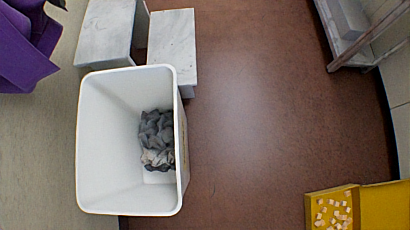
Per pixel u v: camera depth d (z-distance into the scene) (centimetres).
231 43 110.6
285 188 93.0
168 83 63.0
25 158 34.6
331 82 106.7
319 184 93.4
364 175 94.4
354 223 86.3
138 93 68.5
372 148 98.0
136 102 77.0
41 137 41.1
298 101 103.4
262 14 116.3
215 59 108.0
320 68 108.5
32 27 27.0
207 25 113.2
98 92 59.3
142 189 76.7
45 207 38.3
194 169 94.6
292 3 119.7
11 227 26.0
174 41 82.3
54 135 46.4
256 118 100.9
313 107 102.9
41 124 41.4
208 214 89.7
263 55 109.3
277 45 111.1
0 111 28.3
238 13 115.9
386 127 101.1
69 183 50.5
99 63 53.9
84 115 51.0
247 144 97.8
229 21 114.3
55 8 44.5
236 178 94.0
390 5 79.1
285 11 117.7
